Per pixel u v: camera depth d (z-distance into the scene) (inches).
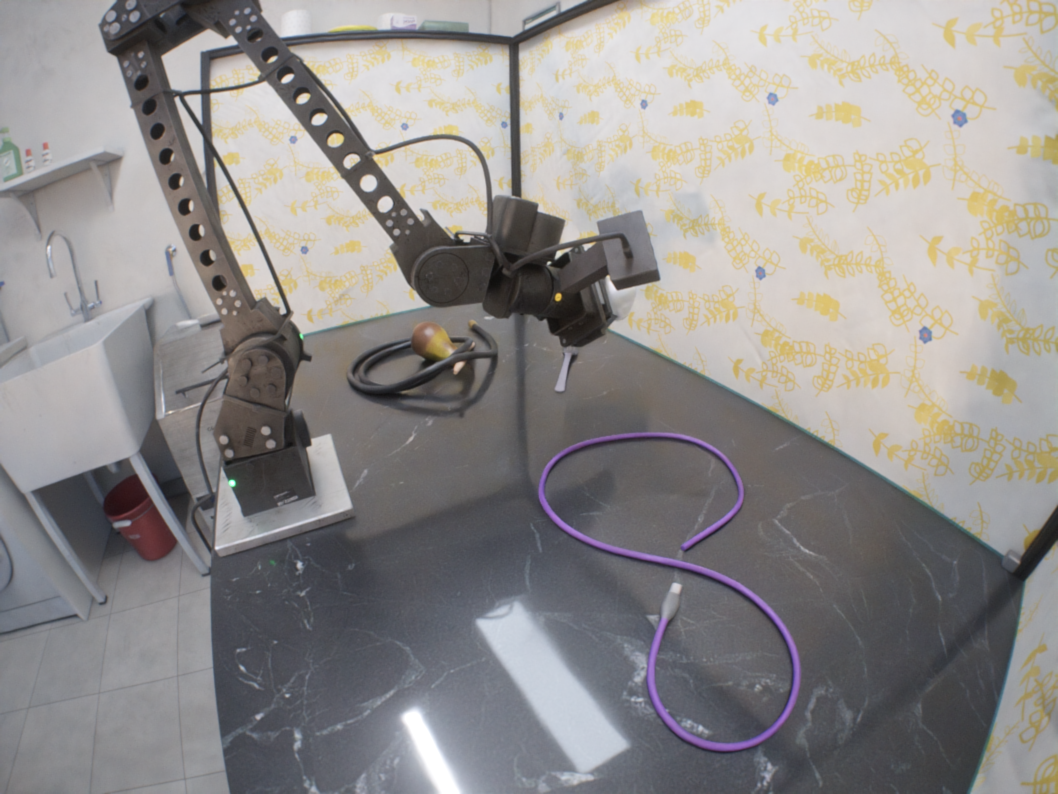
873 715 8.00
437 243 15.29
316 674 10.58
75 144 29.56
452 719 9.78
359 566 14.62
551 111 32.75
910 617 10.58
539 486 18.41
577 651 11.79
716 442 21.22
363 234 35.75
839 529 15.10
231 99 23.91
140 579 42.14
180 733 25.96
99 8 22.28
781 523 15.87
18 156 22.05
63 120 26.85
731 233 22.55
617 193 29.67
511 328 36.07
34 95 22.51
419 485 18.78
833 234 17.00
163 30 7.84
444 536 16.13
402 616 12.84
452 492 18.40
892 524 14.78
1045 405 9.18
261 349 13.55
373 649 11.64
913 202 12.69
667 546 15.40
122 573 42.16
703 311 26.30
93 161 29.90
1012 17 5.35
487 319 38.28
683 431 22.20
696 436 21.76
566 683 10.83
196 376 40.34
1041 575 8.47
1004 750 4.65
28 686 22.31
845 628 11.01
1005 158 8.14
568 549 15.53
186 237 11.32
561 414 23.93
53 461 28.22
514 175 39.65
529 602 13.48
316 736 8.77
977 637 8.77
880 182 13.76
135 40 6.79
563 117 31.74
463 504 17.74
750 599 12.85
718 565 14.36
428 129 34.09
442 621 12.76
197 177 10.98
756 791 7.12
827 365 19.50
